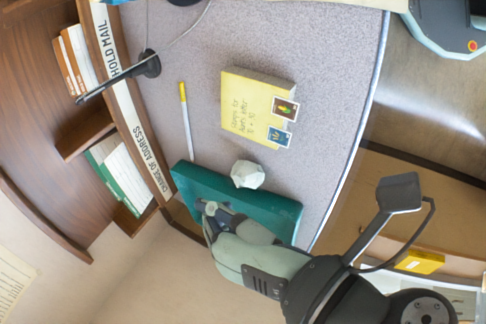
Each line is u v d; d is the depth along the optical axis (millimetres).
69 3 227
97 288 468
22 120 224
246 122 265
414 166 979
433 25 463
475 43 376
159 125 432
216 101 303
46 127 283
